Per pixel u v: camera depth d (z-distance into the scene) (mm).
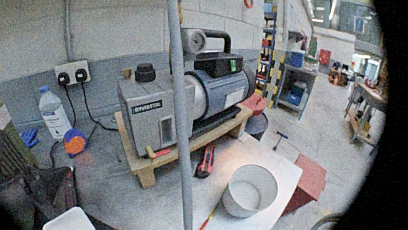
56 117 334
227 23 809
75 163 301
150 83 231
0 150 50
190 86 227
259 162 327
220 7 737
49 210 55
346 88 2835
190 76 293
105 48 501
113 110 606
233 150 395
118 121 364
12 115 303
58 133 350
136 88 213
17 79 303
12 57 267
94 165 314
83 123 499
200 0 651
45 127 424
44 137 359
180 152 110
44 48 352
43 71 375
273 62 1927
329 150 876
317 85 3219
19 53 285
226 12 776
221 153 388
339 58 3937
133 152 262
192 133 290
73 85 468
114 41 512
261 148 381
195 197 250
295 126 1528
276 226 431
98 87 535
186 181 104
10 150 122
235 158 361
